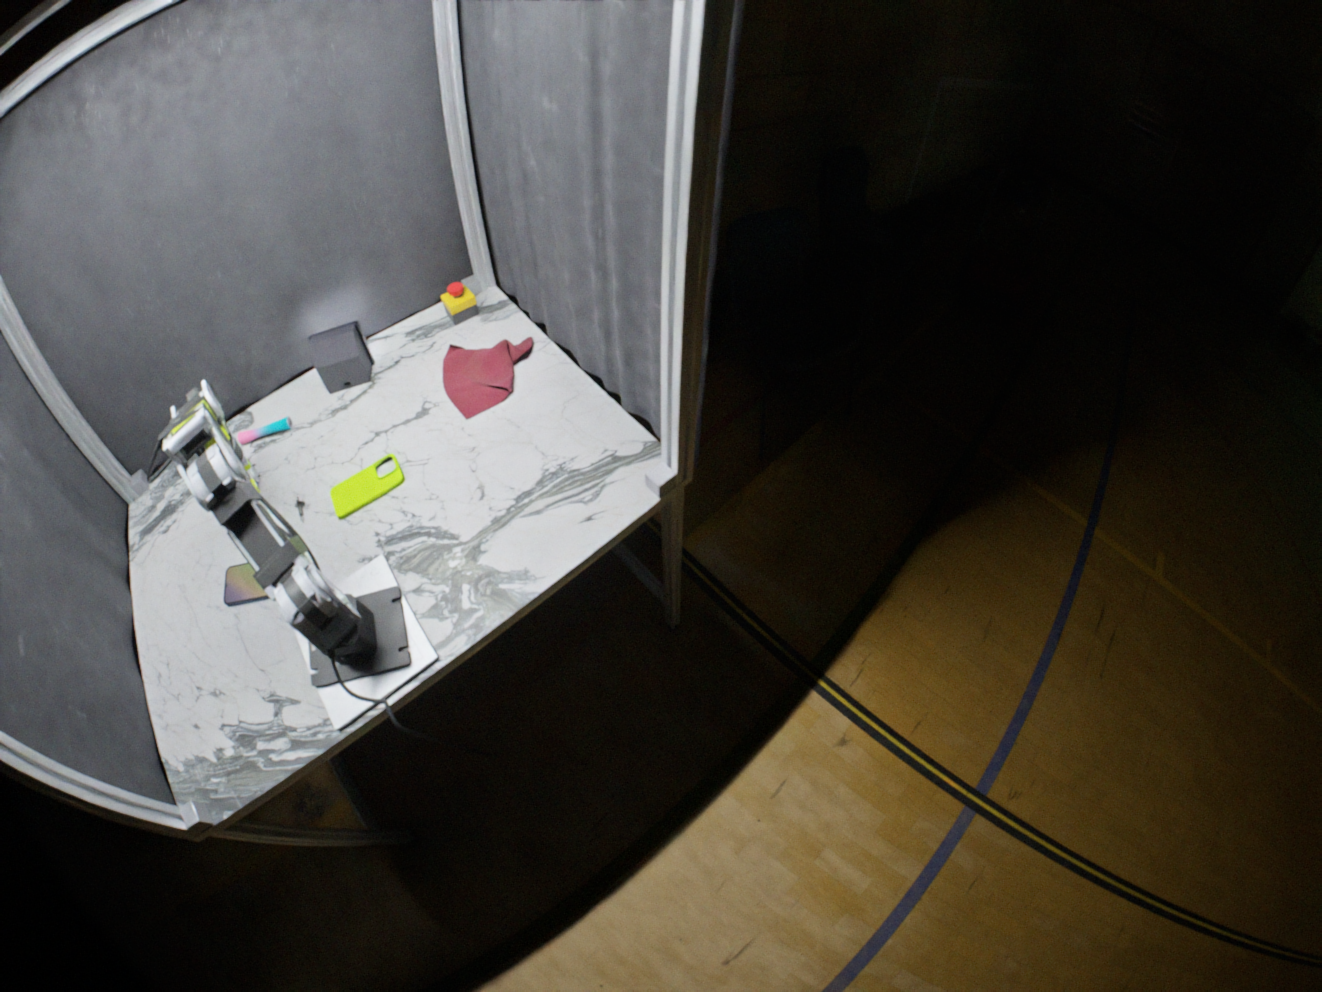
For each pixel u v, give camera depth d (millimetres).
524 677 1230
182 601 442
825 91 2140
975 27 2967
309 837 432
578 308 882
